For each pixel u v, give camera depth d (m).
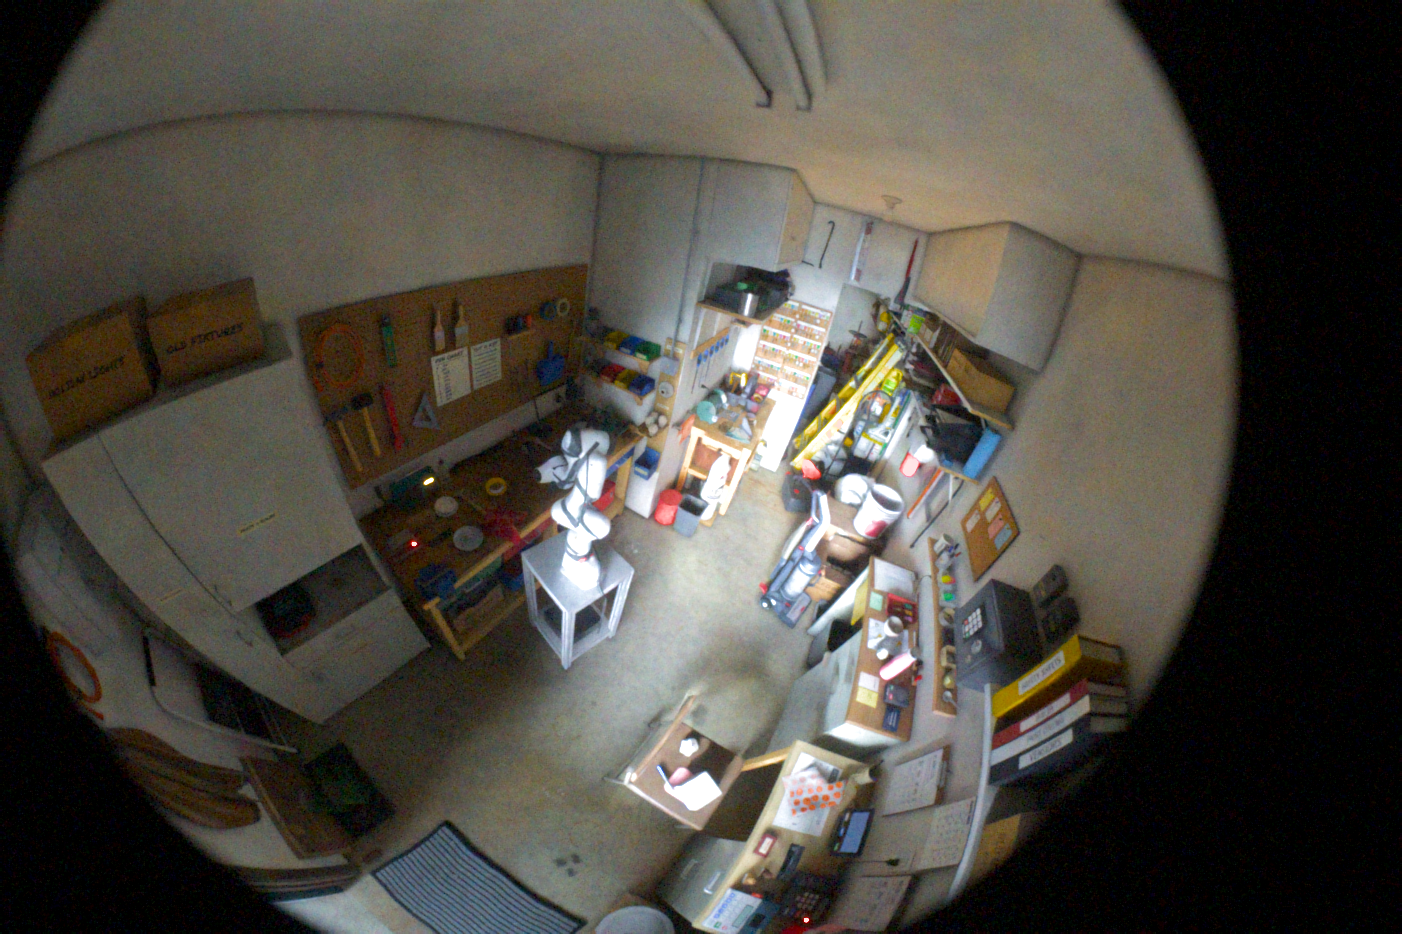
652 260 2.134
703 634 1.949
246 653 0.671
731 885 0.350
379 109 0.931
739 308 1.941
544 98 0.963
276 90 0.533
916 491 1.887
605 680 1.642
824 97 0.531
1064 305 0.743
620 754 1.237
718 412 2.907
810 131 0.872
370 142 1.005
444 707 1.333
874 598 1.279
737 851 0.503
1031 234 0.776
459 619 1.577
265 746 0.677
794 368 3.120
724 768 0.926
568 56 0.627
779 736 1.181
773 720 1.374
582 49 0.587
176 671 0.482
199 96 0.366
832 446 3.589
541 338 2.220
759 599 2.191
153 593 0.396
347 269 1.137
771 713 1.417
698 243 1.927
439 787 0.917
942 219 1.397
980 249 1.116
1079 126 0.173
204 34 0.184
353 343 1.193
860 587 1.555
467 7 0.392
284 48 0.356
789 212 1.629
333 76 0.566
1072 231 0.526
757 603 2.161
